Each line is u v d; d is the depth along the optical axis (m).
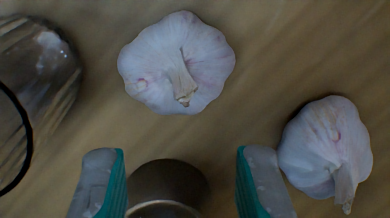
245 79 0.275
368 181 0.300
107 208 0.128
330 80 0.275
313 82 0.275
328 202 0.306
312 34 0.264
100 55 0.270
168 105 0.236
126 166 0.298
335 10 0.259
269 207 0.127
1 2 0.259
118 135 0.289
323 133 0.244
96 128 0.288
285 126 0.265
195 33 0.229
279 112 0.283
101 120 0.286
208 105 0.281
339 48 0.267
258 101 0.280
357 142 0.246
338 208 0.308
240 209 0.151
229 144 0.291
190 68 0.227
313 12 0.260
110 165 0.145
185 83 0.206
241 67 0.272
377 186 0.302
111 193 0.134
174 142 0.291
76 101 0.281
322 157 0.243
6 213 0.312
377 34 0.264
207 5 0.259
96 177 0.139
